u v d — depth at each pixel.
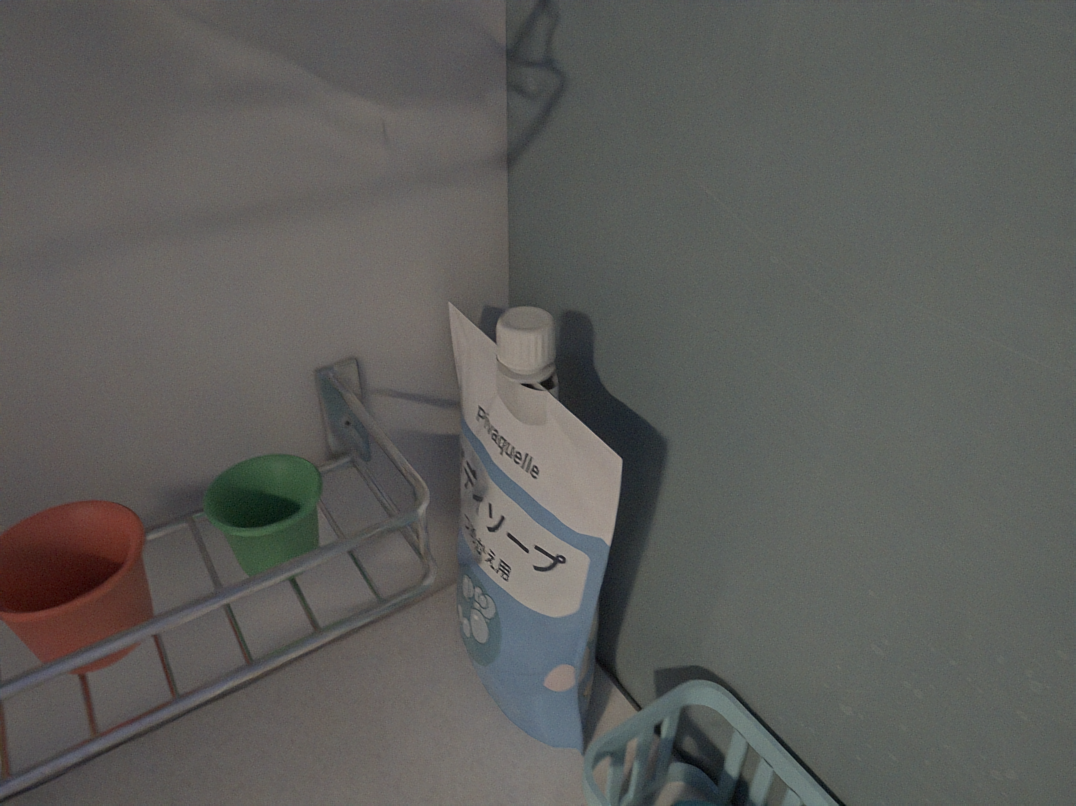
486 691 0.445
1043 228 0.180
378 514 0.444
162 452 0.349
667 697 0.349
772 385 0.271
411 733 0.424
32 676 0.245
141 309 0.312
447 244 0.378
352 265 0.355
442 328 0.402
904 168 0.204
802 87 0.222
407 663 0.460
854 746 0.296
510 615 0.373
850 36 0.205
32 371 0.300
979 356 0.204
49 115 0.262
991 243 0.192
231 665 0.440
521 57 0.335
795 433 0.269
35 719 0.383
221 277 0.323
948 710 0.251
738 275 0.268
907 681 0.263
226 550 0.397
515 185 0.374
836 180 0.223
